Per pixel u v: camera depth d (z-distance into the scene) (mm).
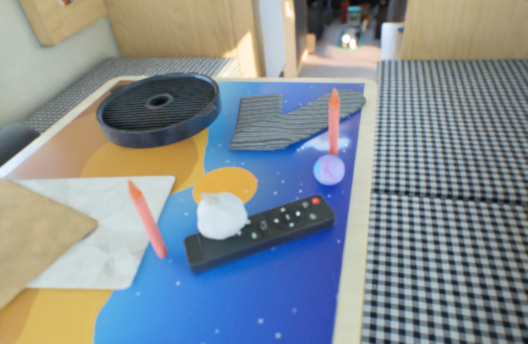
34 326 340
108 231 423
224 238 375
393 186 780
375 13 3581
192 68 1381
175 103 601
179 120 552
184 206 443
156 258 386
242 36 1597
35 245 417
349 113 554
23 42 1212
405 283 600
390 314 562
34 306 357
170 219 428
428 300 573
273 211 397
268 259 369
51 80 1331
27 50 1229
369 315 565
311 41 3173
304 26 2932
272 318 320
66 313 347
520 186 735
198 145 541
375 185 790
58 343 324
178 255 386
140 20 1552
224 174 482
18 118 1218
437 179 778
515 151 817
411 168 812
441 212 707
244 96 630
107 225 431
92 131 608
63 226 436
